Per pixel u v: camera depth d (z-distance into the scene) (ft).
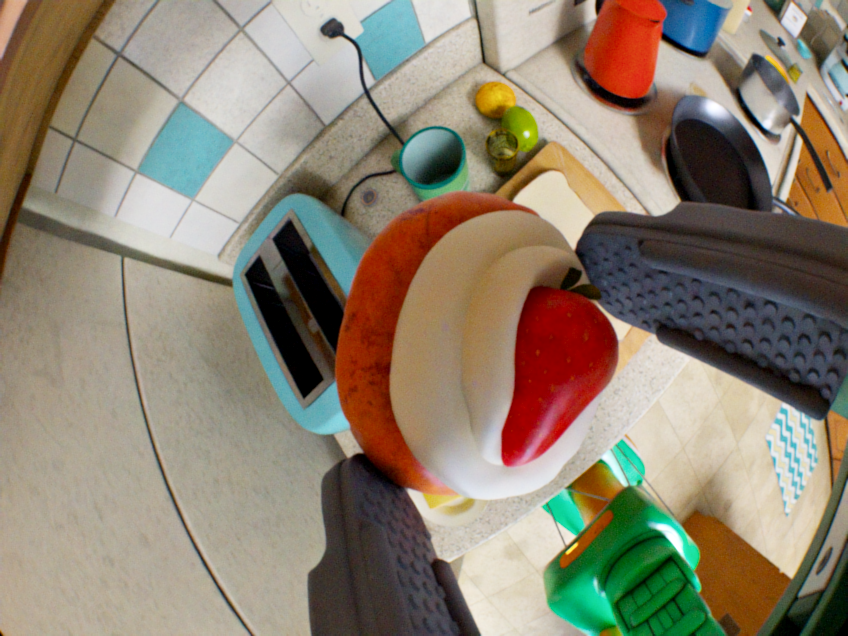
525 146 1.313
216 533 0.689
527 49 1.441
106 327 0.708
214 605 0.484
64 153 0.456
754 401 2.713
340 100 1.317
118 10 0.306
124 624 0.198
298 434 1.434
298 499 1.129
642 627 0.670
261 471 1.064
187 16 0.533
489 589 3.637
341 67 1.162
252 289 1.040
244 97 0.971
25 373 0.292
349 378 0.191
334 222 1.015
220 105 0.918
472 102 1.549
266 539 0.844
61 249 0.569
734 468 2.664
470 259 0.164
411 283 0.176
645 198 1.213
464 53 1.441
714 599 1.231
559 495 2.943
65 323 0.518
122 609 0.227
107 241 0.882
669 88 1.237
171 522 0.569
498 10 1.103
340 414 0.866
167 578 0.424
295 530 0.989
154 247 1.148
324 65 1.099
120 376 0.687
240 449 1.042
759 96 0.781
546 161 1.329
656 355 1.119
